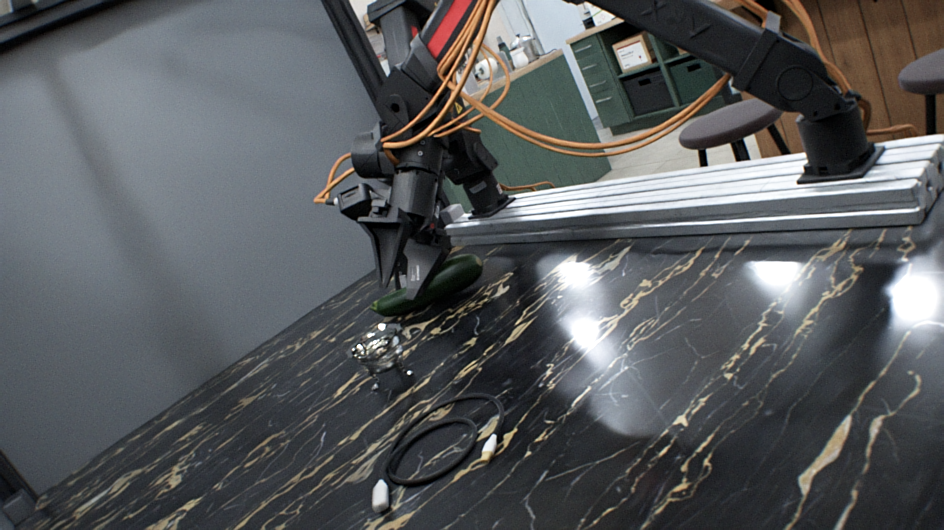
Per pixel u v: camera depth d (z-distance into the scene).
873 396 0.388
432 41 0.702
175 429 0.967
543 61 3.984
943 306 0.428
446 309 0.905
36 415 0.976
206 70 1.127
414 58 0.719
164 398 1.094
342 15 1.235
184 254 1.113
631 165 4.224
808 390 0.423
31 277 0.972
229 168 1.156
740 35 0.580
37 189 0.975
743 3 0.615
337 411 0.754
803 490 0.350
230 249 1.160
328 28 1.260
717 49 0.594
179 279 1.108
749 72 0.586
